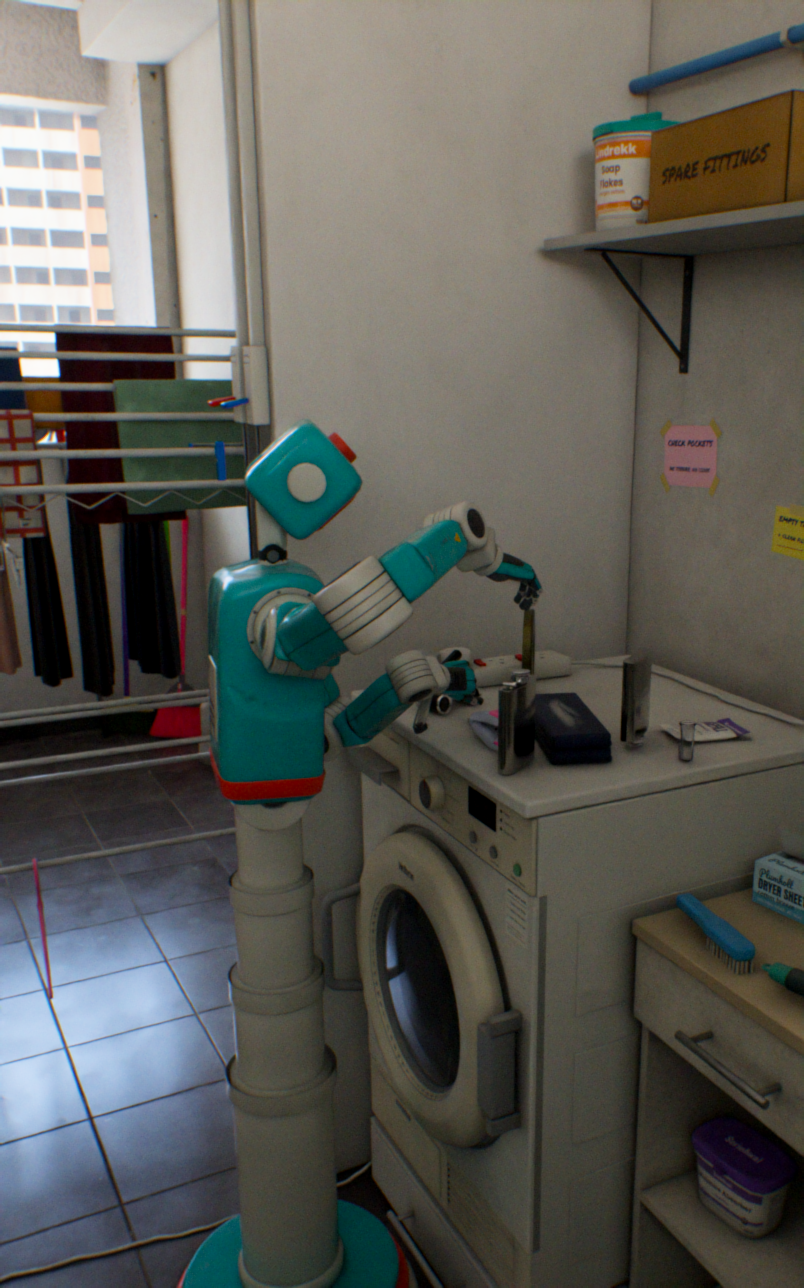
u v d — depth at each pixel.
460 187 1.896
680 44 1.941
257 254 1.787
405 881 1.775
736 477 1.963
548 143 1.955
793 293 1.793
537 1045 1.589
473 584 2.097
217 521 4.747
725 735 1.729
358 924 1.982
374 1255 1.867
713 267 1.943
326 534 1.930
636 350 2.147
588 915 1.576
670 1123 1.711
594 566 2.222
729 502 1.987
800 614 1.873
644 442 2.173
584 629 2.248
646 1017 1.604
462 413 2.000
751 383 1.901
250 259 1.783
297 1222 1.733
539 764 1.618
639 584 2.247
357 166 1.804
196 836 2.818
